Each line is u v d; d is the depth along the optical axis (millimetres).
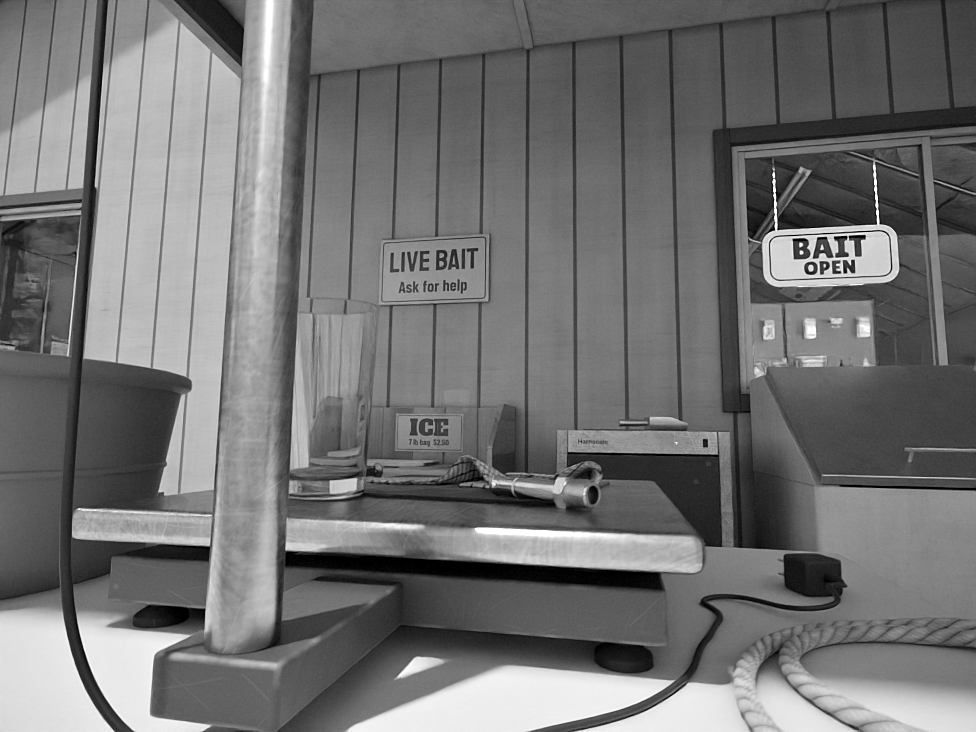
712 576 590
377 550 357
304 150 288
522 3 2349
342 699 306
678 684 322
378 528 359
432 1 2355
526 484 456
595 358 2405
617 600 343
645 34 2523
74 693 309
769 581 572
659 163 2444
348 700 305
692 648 387
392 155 2708
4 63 3283
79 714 287
